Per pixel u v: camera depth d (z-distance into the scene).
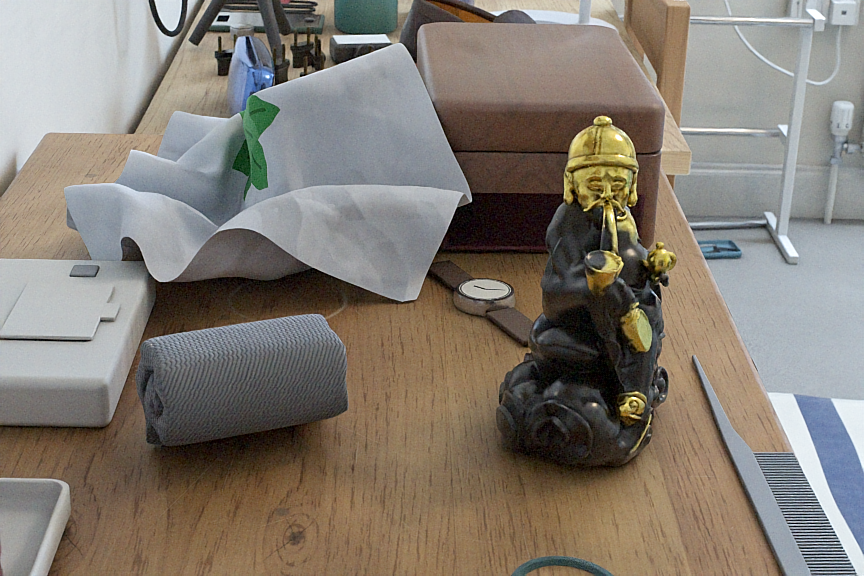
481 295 0.857
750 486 0.688
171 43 1.880
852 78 3.374
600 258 0.673
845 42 3.341
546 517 0.665
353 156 0.910
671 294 0.890
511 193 0.922
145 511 0.659
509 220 0.929
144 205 0.847
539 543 0.646
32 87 1.166
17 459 0.696
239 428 0.685
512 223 0.930
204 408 0.673
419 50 1.042
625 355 0.699
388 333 0.831
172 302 0.860
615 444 0.691
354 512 0.664
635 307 0.686
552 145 0.912
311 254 0.845
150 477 0.685
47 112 1.218
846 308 3.025
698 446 0.726
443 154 0.900
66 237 0.944
